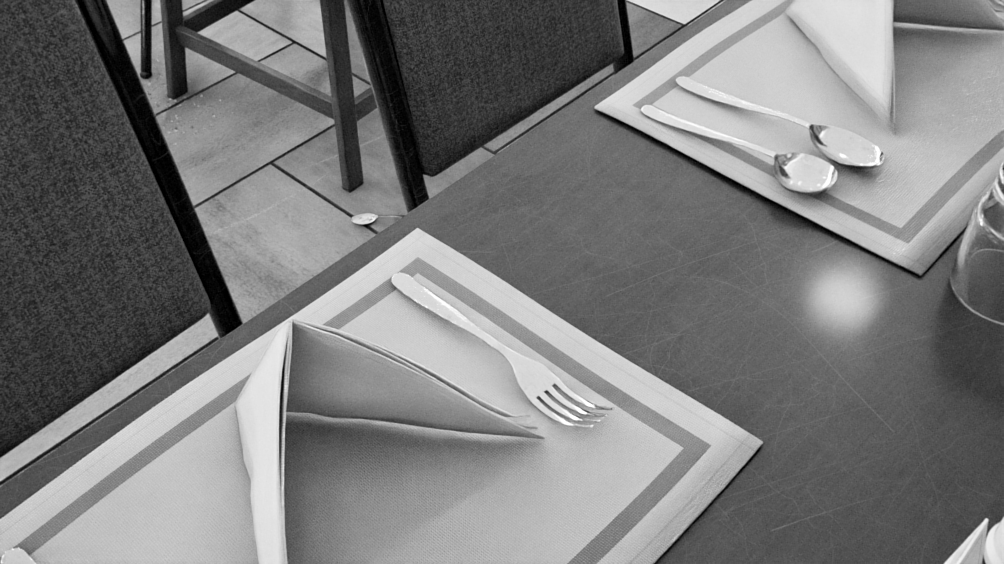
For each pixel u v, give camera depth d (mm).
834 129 866
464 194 849
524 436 669
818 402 689
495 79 1252
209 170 2104
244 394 668
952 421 674
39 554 623
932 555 608
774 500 637
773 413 683
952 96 917
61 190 940
